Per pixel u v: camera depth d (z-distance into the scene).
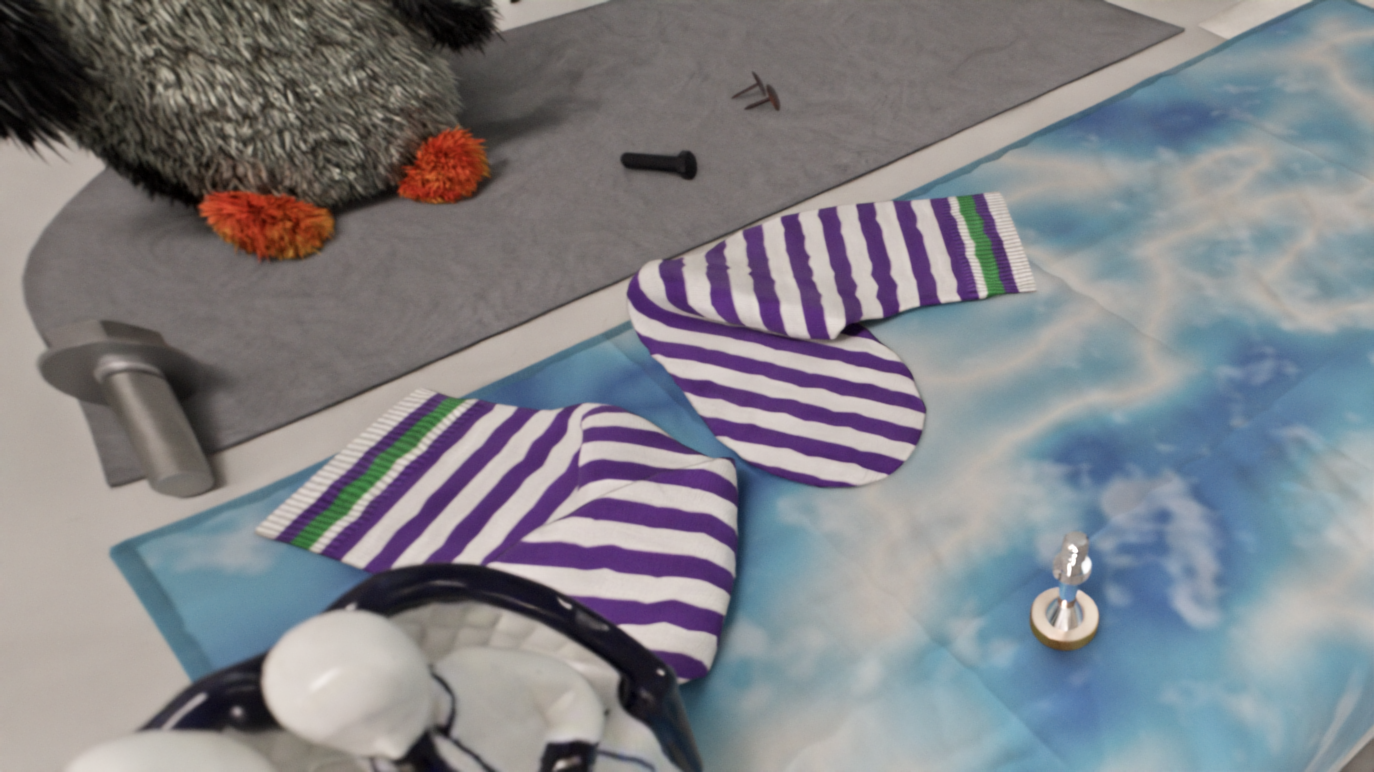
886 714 0.237
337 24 0.322
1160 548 0.272
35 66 0.294
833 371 0.311
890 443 0.292
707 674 0.243
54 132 0.306
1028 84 0.436
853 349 0.318
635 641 0.178
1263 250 0.363
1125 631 0.254
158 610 0.252
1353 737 0.292
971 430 0.300
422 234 0.353
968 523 0.276
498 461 0.282
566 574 0.250
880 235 0.358
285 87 0.321
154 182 0.338
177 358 0.284
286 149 0.331
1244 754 0.233
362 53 0.331
